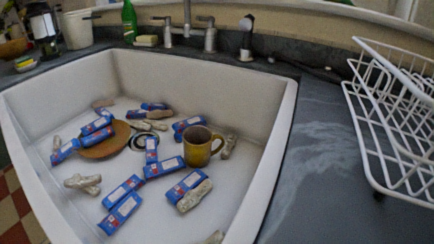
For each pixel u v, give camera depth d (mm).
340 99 304
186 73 587
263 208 159
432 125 200
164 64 625
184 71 587
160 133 607
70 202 381
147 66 681
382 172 153
